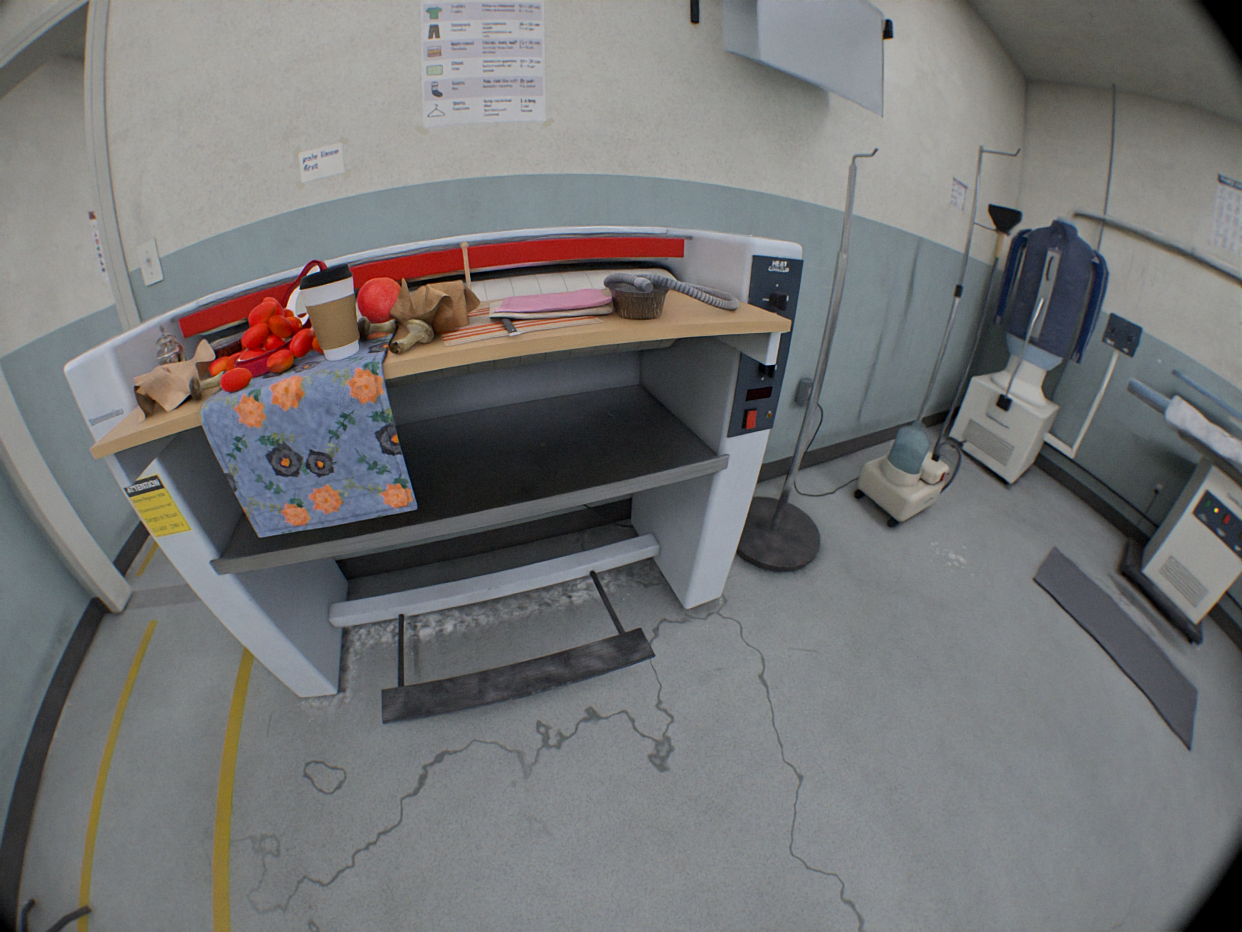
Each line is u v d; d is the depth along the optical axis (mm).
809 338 1403
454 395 989
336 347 393
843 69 820
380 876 502
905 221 1246
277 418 364
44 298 596
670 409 1007
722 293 645
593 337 466
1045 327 1262
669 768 780
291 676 760
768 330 546
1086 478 1387
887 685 877
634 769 783
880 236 1249
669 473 757
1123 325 859
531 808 697
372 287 489
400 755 774
